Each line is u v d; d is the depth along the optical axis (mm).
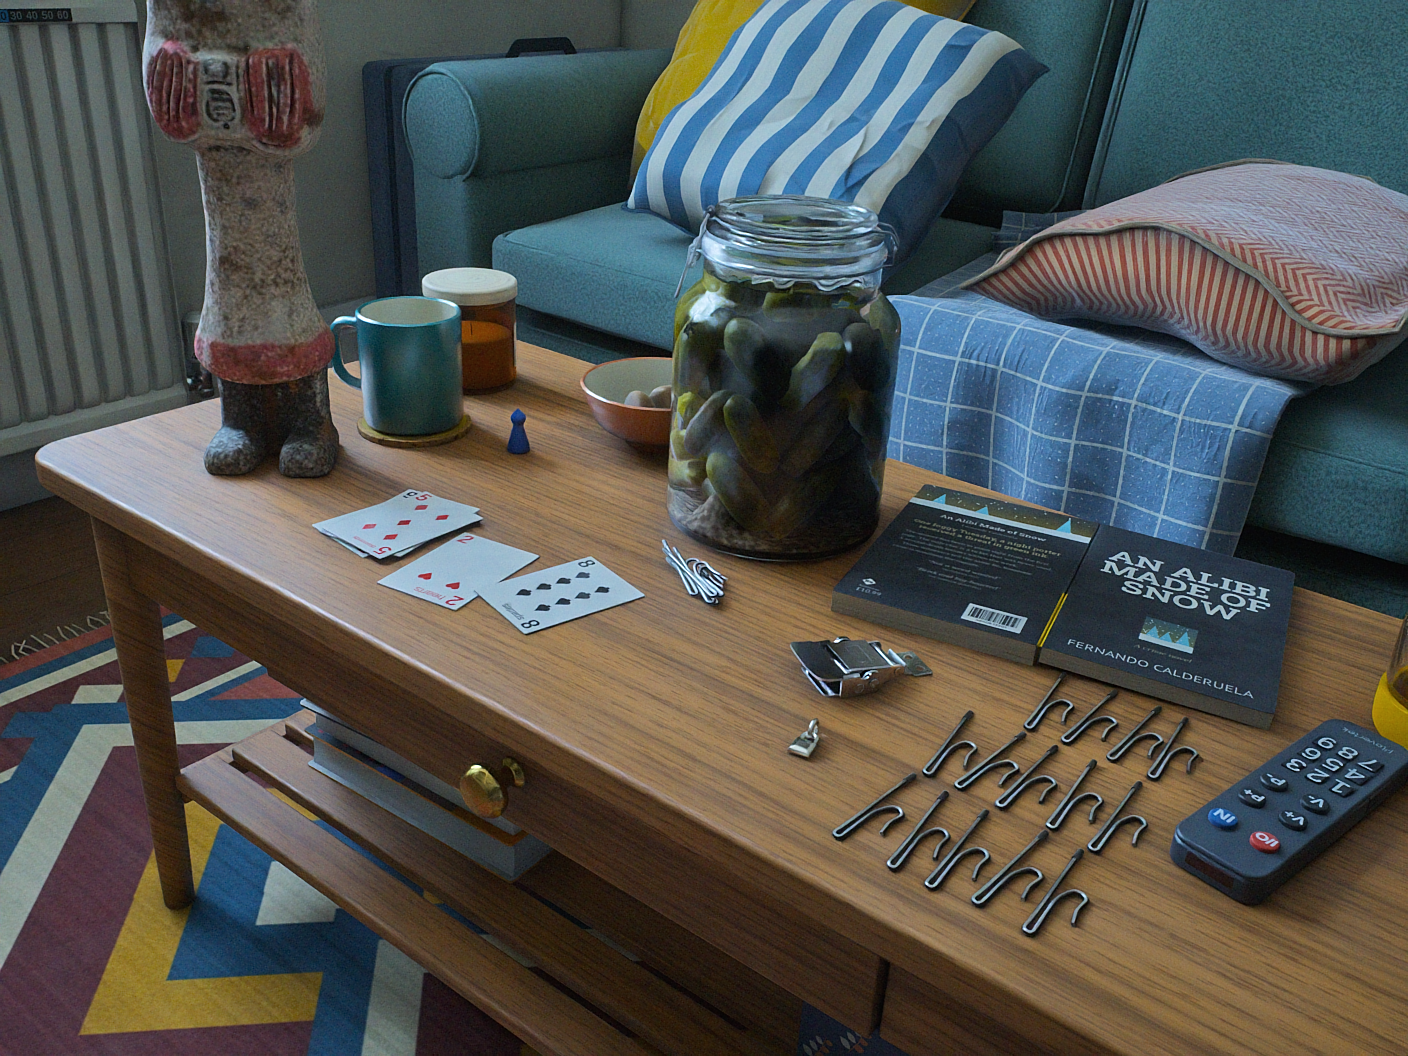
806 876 582
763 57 1605
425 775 1035
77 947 1109
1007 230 1835
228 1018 1047
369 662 753
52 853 1213
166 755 1083
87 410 1845
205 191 882
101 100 1721
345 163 2180
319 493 923
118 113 1746
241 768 1154
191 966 1095
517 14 2379
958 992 544
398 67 2043
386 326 970
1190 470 1237
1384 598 1230
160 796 1096
